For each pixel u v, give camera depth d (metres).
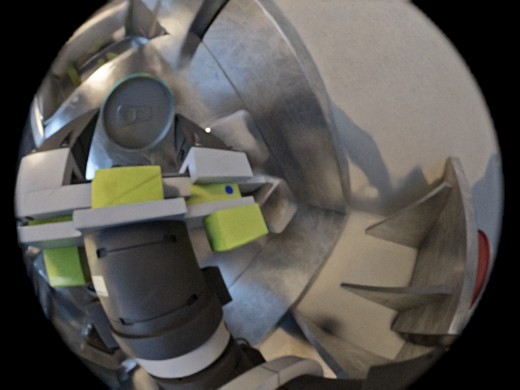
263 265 0.458
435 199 0.147
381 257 0.315
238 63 0.263
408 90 0.123
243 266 0.471
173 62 0.221
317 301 0.335
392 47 0.083
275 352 0.255
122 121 0.064
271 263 0.449
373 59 0.132
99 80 0.114
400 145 0.214
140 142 0.086
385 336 0.144
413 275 0.205
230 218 0.071
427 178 0.192
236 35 0.194
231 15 0.146
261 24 0.151
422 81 0.085
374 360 0.079
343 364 0.067
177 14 0.139
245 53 0.230
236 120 0.265
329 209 0.480
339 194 0.392
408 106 0.145
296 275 0.376
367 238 0.387
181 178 0.064
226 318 0.354
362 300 0.264
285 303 0.325
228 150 0.099
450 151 0.106
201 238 0.361
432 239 0.162
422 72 0.072
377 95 0.183
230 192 0.093
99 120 0.153
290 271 0.395
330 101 0.271
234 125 0.265
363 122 0.251
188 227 0.085
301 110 0.280
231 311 0.369
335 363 0.071
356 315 0.242
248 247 0.471
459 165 0.081
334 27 0.123
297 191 0.539
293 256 0.429
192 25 0.181
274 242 0.510
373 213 0.414
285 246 0.473
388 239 0.327
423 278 0.138
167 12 0.125
